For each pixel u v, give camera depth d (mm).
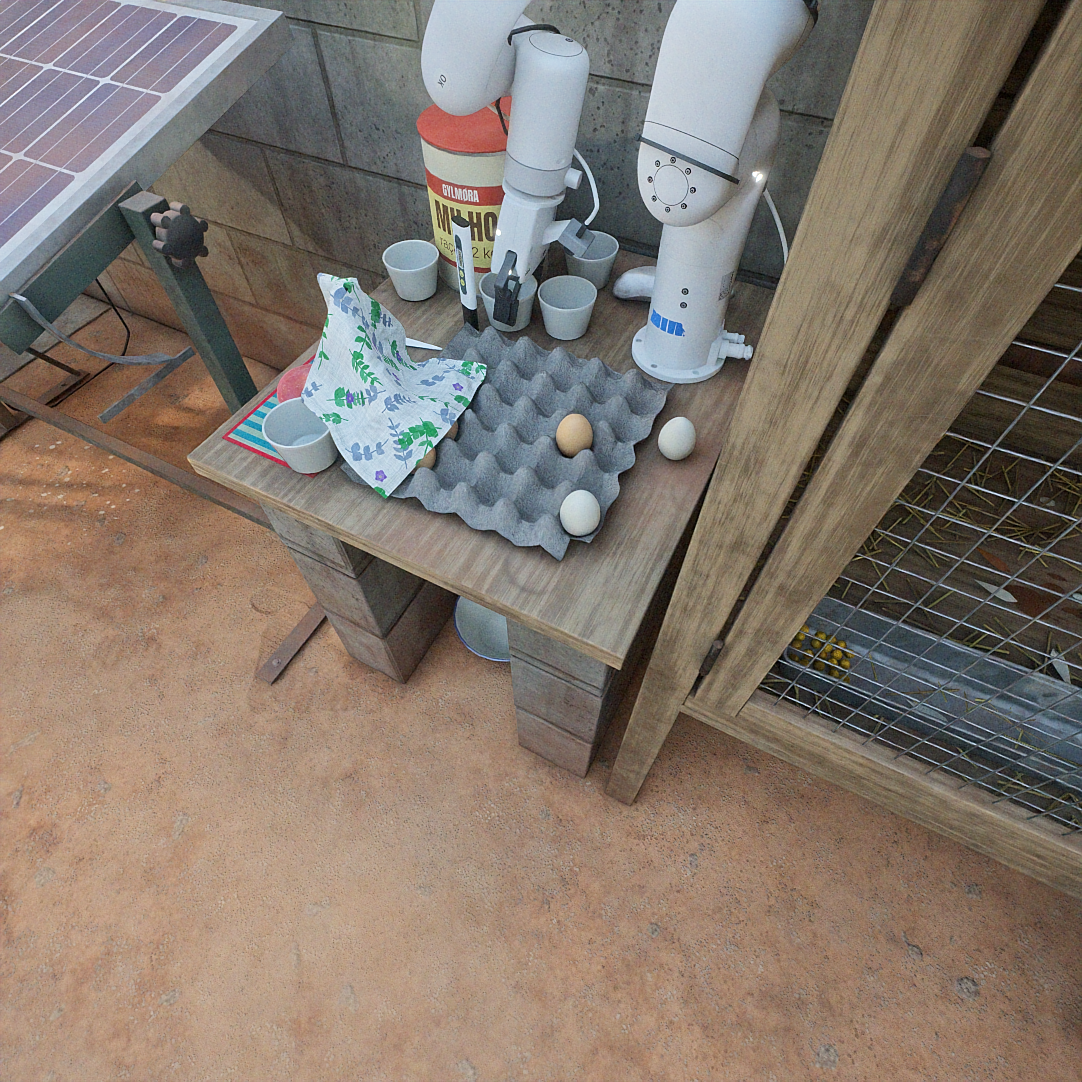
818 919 1008
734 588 491
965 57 212
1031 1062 904
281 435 729
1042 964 971
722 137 532
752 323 892
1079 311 754
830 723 600
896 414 316
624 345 865
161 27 812
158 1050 920
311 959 982
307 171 1200
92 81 774
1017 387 851
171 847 1076
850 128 241
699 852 1065
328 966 977
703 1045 918
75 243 672
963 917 1008
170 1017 942
